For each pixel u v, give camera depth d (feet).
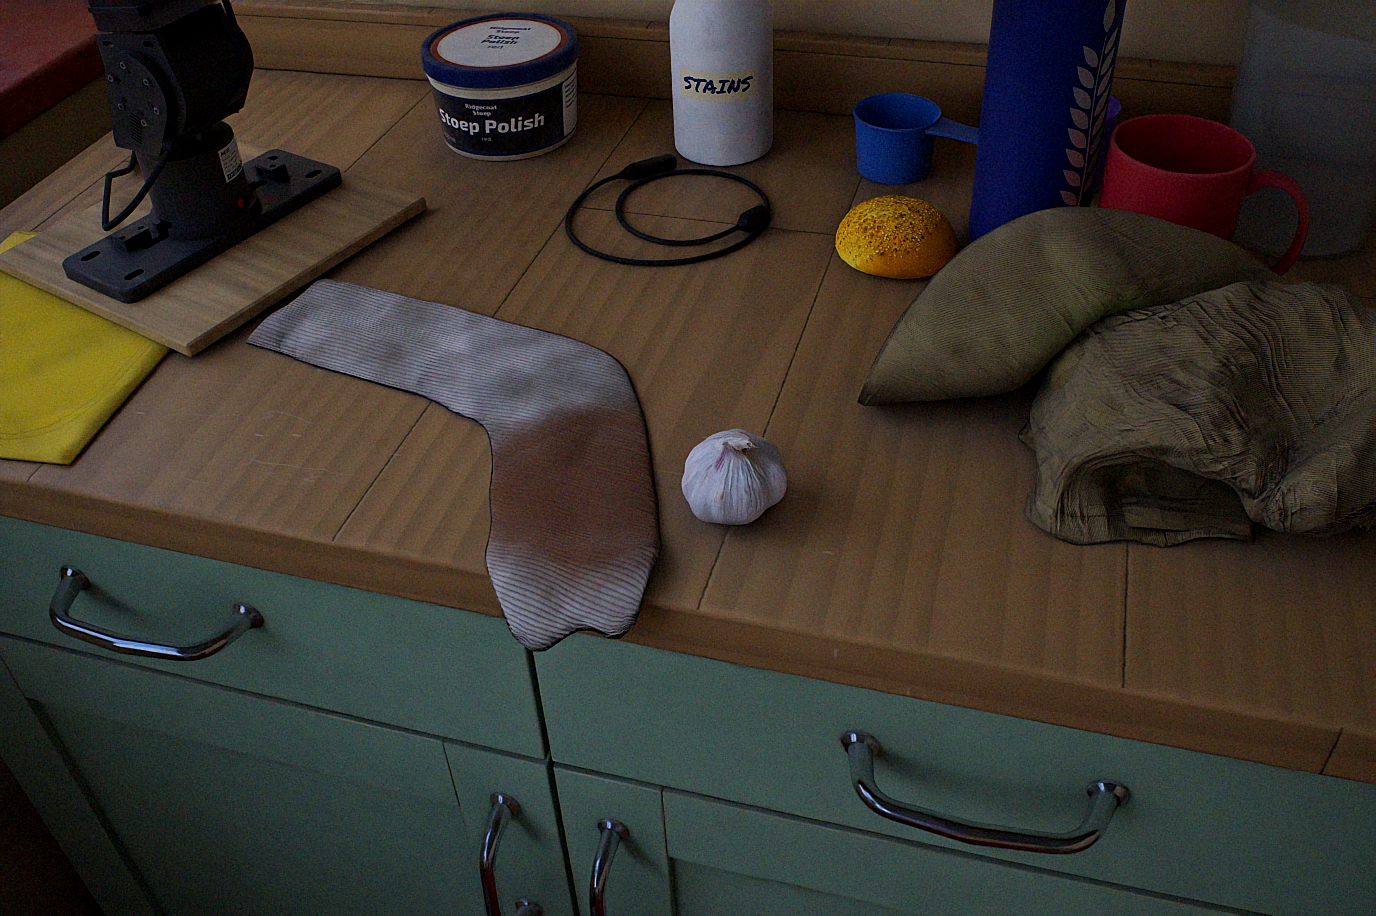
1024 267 2.055
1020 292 2.044
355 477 2.151
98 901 3.683
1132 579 1.891
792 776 2.272
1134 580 1.889
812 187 2.893
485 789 2.608
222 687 2.673
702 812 2.431
